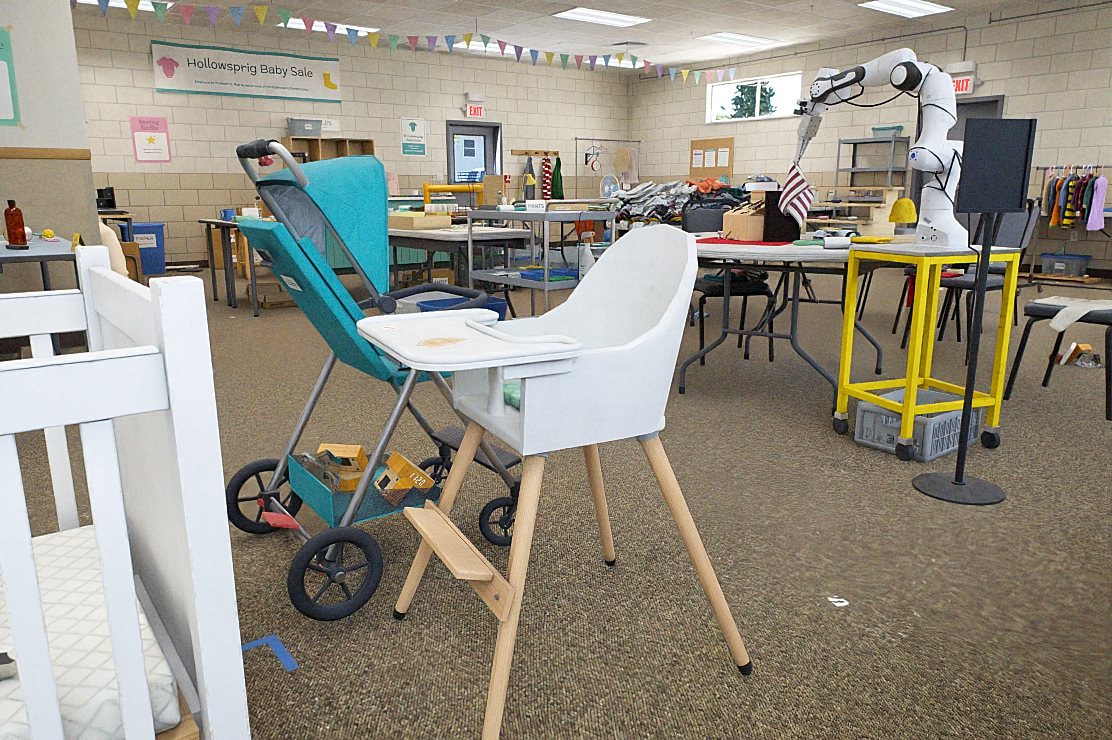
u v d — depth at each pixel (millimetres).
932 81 2844
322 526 2352
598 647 1723
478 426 1669
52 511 2473
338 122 11086
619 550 2186
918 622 1816
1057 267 8721
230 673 876
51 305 1228
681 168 13415
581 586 1989
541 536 2277
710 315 6254
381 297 1862
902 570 2064
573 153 13686
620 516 2414
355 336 1891
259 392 3926
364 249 1803
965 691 1566
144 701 839
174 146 9909
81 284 1256
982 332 5424
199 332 792
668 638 1756
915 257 2752
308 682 1605
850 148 10870
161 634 1131
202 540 831
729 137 12483
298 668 1653
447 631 1789
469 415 1615
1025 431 3236
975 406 2946
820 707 1520
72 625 993
